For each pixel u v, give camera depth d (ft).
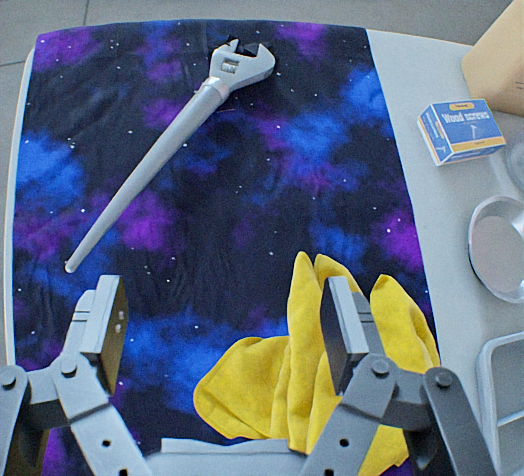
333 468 0.307
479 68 1.497
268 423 1.097
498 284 1.331
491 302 1.346
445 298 1.314
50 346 1.051
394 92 1.496
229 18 4.441
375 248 1.307
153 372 1.090
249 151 1.312
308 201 1.301
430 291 1.310
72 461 0.980
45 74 1.252
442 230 1.378
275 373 1.144
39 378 0.384
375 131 1.425
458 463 0.324
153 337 1.114
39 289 1.084
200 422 1.078
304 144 1.355
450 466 0.327
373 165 1.386
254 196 1.275
